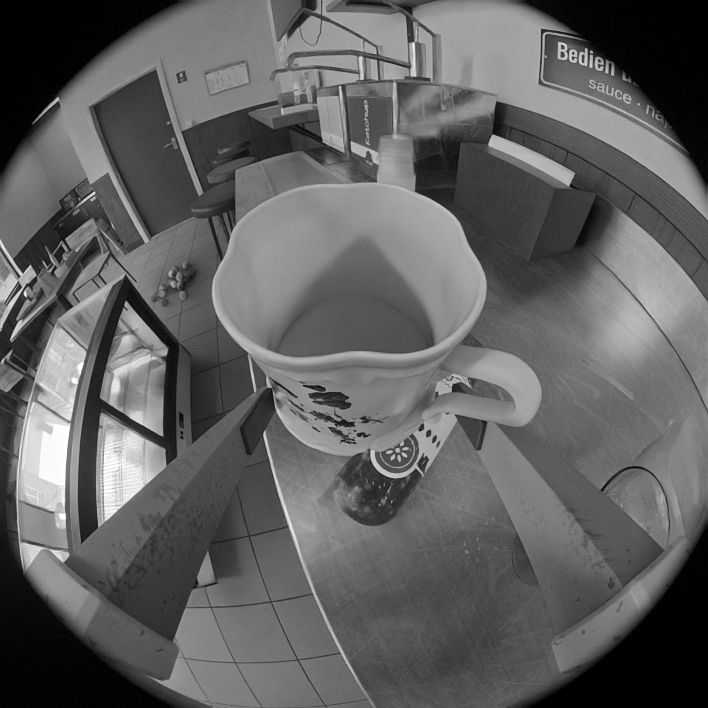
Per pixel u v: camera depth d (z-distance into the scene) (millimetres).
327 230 91
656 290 202
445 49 307
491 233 327
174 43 847
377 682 81
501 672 68
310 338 144
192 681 386
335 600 123
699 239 97
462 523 146
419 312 114
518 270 279
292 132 2124
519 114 286
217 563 804
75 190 2245
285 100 1287
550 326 228
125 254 2478
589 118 175
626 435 153
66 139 1446
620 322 224
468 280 62
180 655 481
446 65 346
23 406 1300
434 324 98
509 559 125
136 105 1258
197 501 51
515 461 59
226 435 71
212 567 792
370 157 424
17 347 1460
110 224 2800
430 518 151
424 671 83
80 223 2437
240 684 436
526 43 154
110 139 1381
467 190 337
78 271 2690
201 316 1606
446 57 326
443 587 122
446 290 78
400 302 122
